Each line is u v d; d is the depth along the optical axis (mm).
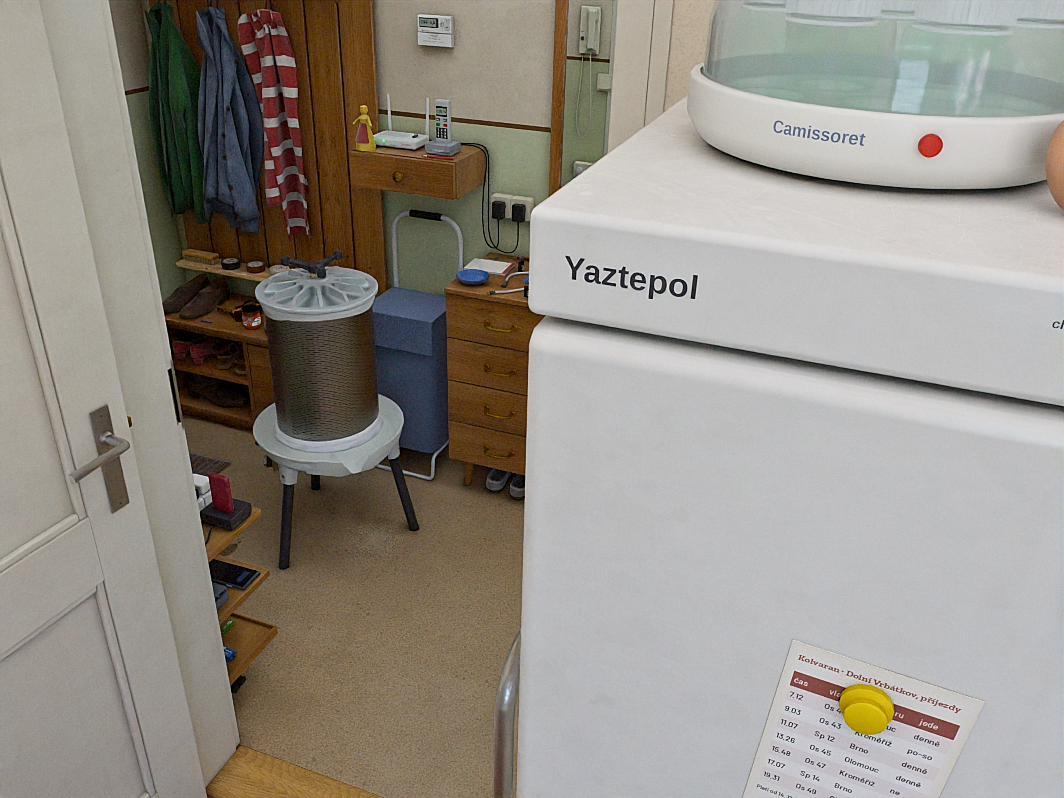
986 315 415
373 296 2679
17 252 1368
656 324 477
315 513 3183
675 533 525
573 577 568
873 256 424
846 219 470
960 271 412
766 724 562
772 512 496
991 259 420
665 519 524
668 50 1056
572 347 498
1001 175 503
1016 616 471
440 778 2232
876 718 514
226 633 2428
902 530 473
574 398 510
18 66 1300
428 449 3338
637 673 583
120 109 1558
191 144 3308
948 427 441
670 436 498
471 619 2732
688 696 576
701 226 453
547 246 480
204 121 3243
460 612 2758
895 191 520
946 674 501
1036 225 469
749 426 478
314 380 2680
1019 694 490
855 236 445
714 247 447
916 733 524
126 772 1865
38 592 1539
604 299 481
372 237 3365
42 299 1420
